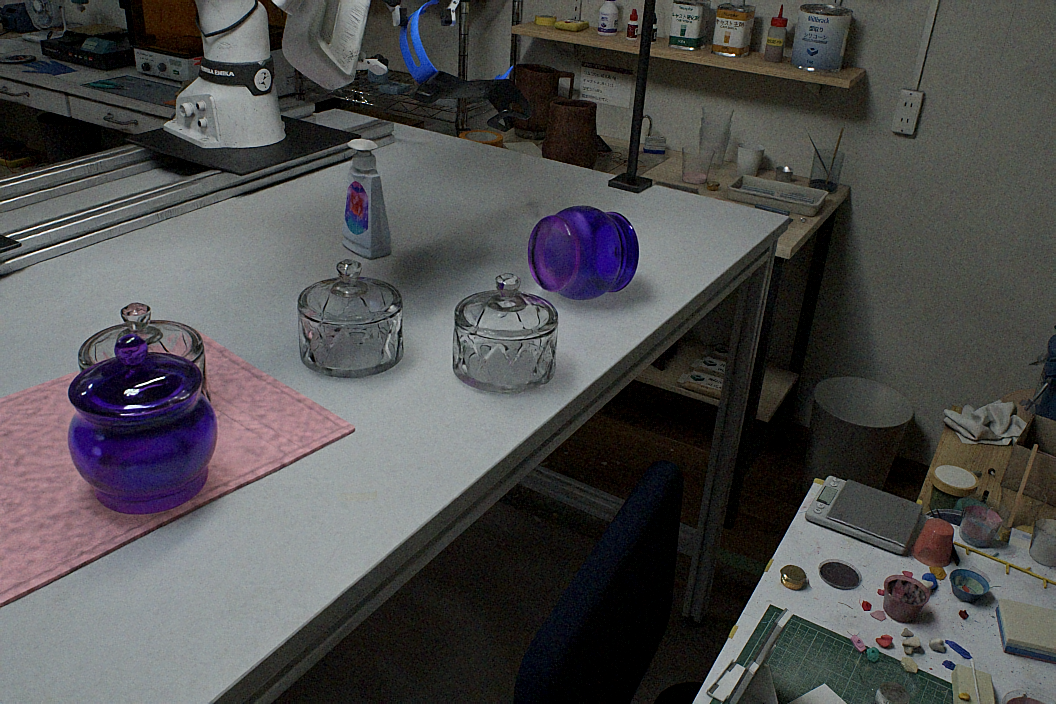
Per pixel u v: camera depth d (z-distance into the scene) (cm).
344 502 89.1
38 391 102.4
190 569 80.2
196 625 74.8
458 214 156.6
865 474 235.2
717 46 226.0
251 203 156.1
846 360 253.5
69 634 73.3
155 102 272.1
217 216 150.3
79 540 82.0
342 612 79.7
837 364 255.2
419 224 151.8
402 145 188.4
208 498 87.9
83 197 154.6
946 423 177.5
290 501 88.9
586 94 261.2
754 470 257.6
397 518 87.5
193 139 166.9
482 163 180.9
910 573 117.4
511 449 98.2
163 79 296.2
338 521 86.7
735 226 158.3
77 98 287.3
